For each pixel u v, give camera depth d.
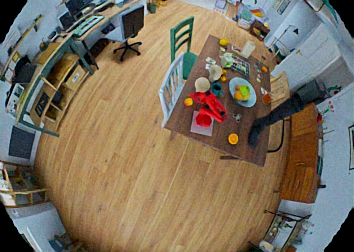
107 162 1.312
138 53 1.766
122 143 1.406
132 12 0.992
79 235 0.842
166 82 0.736
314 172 0.773
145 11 2.156
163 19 2.248
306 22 0.975
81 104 1.459
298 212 0.856
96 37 1.702
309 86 1.459
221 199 1.349
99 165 1.283
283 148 1.684
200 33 2.200
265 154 0.811
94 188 1.181
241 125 0.849
